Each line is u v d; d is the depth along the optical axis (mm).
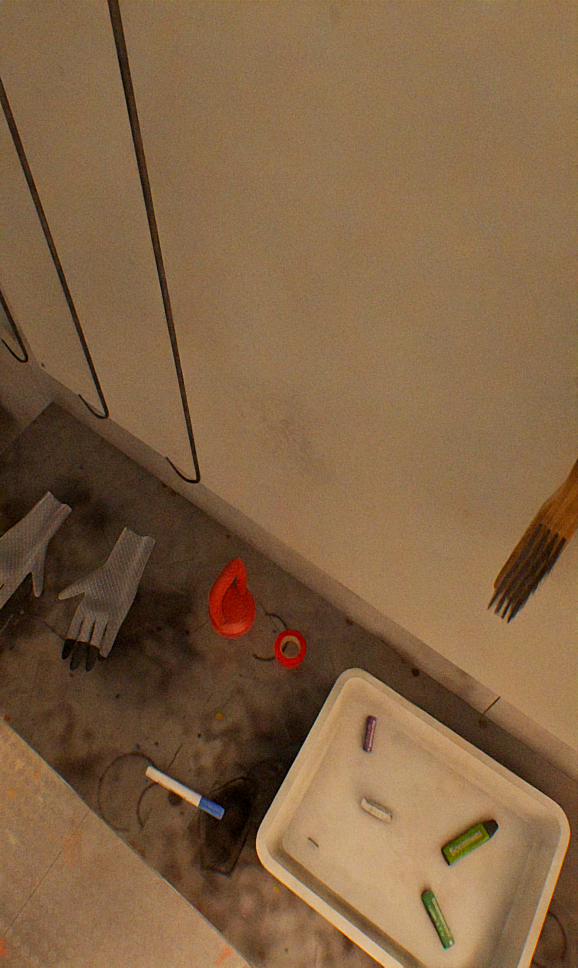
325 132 438
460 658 871
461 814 927
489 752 972
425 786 946
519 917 850
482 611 747
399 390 574
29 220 798
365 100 402
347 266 511
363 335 555
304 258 536
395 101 390
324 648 1052
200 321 706
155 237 550
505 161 373
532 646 729
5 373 1392
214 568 1122
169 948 1578
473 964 837
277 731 988
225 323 678
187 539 1149
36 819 1719
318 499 818
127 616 1078
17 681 1023
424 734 963
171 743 978
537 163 361
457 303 467
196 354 762
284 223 522
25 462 1229
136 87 521
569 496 456
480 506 614
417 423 590
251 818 927
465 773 951
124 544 1129
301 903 875
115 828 920
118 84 532
